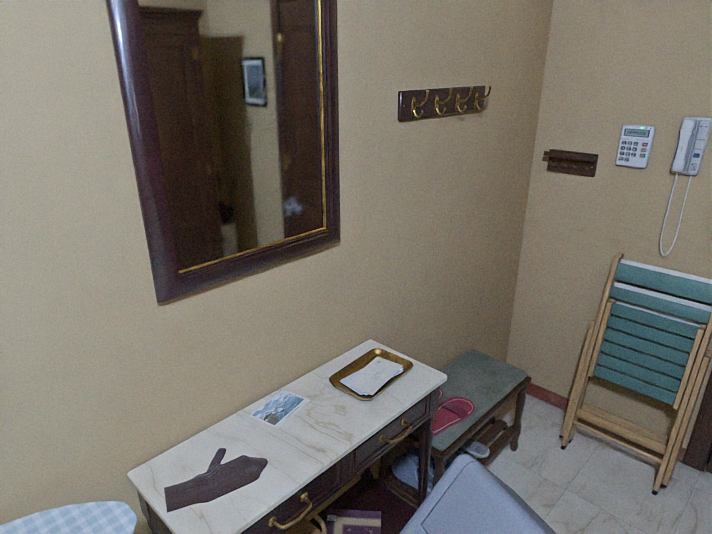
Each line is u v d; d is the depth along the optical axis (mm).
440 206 1964
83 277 1056
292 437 1354
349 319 1739
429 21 1630
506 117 2151
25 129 913
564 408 2693
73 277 1041
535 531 1023
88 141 994
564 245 2451
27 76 894
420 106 1687
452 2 1689
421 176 1822
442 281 2126
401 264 1877
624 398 2457
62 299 1037
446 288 2166
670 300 2139
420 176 1817
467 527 1117
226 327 1363
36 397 1051
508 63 2047
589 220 2334
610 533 1998
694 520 2052
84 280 1059
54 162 960
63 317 1048
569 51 2191
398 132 1665
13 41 867
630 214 2205
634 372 2231
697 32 1869
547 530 1102
